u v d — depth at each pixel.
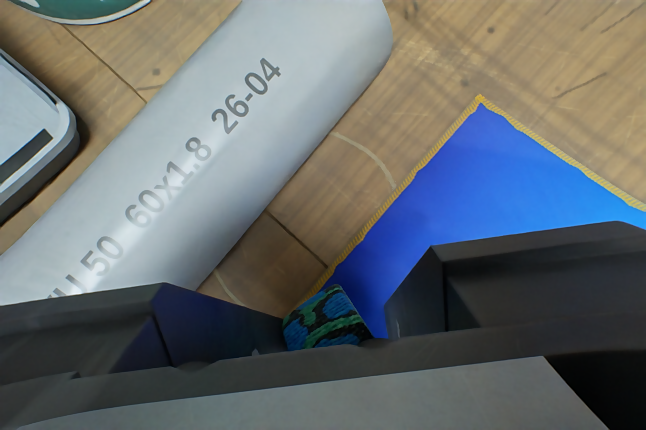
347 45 0.133
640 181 0.165
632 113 0.171
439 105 0.178
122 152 0.120
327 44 0.129
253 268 0.168
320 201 0.172
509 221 0.164
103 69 0.195
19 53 0.199
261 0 0.129
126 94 0.191
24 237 0.121
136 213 0.115
